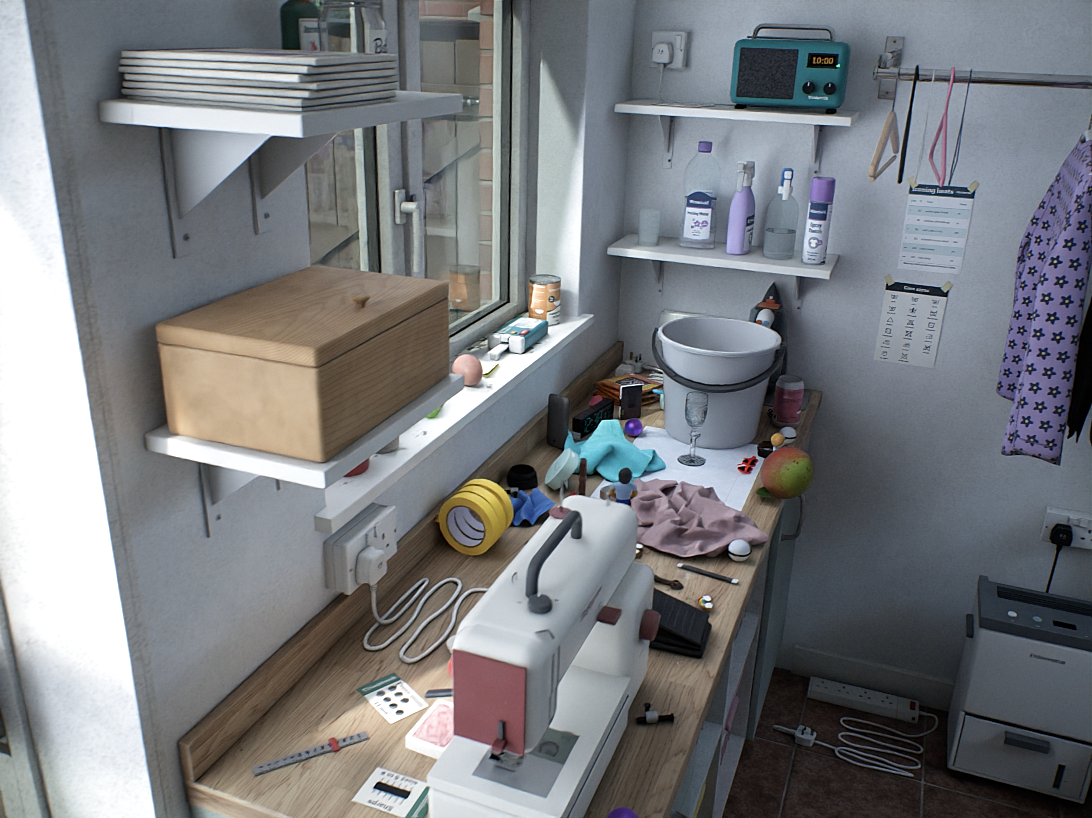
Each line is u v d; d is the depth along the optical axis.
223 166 1.009
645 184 2.577
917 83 2.258
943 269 2.373
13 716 1.203
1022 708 2.361
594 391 2.541
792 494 1.937
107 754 1.177
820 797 2.438
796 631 2.864
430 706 1.363
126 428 1.038
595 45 2.205
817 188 2.275
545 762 1.145
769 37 2.262
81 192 0.933
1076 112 2.161
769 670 2.617
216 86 0.907
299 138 1.129
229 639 1.269
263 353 0.977
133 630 1.096
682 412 2.204
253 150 0.989
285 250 1.249
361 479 1.526
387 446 1.614
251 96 0.890
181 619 1.173
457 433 1.838
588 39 2.159
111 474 1.027
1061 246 1.771
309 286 1.172
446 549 1.766
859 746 2.607
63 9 0.882
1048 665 2.300
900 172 1.836
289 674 1.383
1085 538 2.424
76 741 1.192
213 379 1.013
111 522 1.038
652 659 1.477
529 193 2.333
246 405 1.009
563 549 1.210
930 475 2.559
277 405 0.994
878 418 2.559
